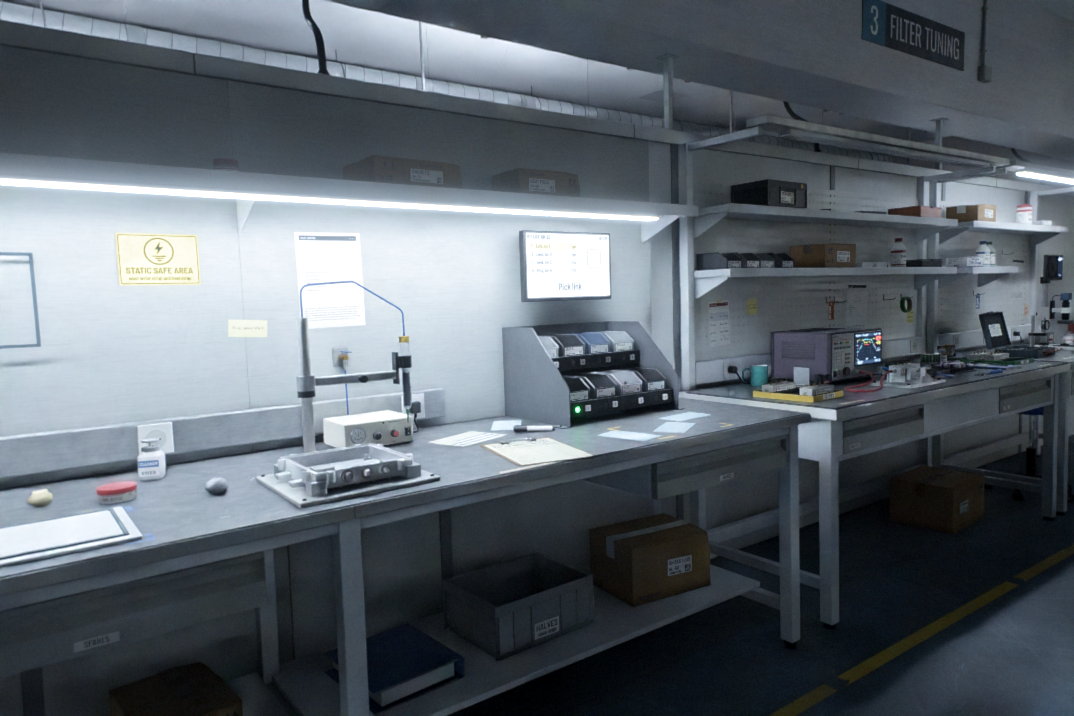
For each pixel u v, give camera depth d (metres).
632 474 2.280
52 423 1.912
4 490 1.841
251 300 2.187
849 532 3.898
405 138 2.456
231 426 2.132
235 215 2.150
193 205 2.083
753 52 3.315
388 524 2.515
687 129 7.392
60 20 4.289
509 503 2.812
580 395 2.509
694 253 3.294
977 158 3.858
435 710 1.982
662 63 3.338
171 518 1.537
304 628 2.359
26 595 1.285
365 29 4.981
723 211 3.110
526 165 2.751
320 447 2.246
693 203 3.275
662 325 3.261
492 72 5.987
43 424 1.901
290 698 2.073
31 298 1.874
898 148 3.446
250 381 2.196
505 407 2.736
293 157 2.241
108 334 1.975
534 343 2.559
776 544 3.744
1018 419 5.529
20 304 1.862
